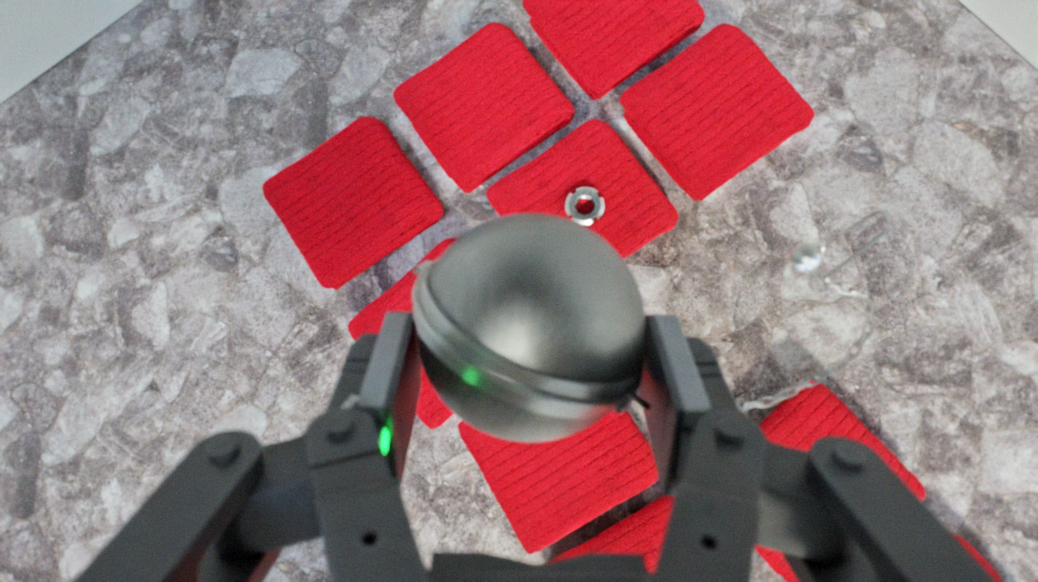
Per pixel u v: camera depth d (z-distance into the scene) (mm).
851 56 525
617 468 444
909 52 521
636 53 508
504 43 512
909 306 482
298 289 528
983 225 489
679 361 142
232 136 562
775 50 532
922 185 499
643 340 150
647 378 157
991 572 413
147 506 106
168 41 588
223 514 107
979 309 477
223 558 121
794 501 117
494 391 136
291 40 576
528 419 140
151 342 531
